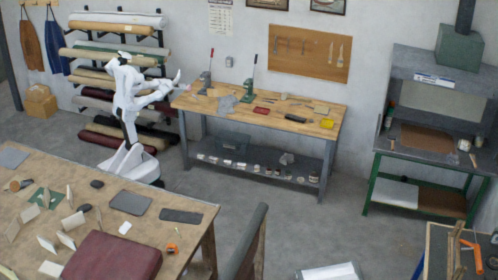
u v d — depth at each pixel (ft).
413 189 13.519
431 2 10.790
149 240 8.722
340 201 13.958
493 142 11.408
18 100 18.450
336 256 11.909
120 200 9.705
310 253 12.030
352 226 12.951
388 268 11.430
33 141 16.659
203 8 13.536
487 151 11.539
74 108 18.610
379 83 12.823
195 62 14.843
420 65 10.460
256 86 14.516
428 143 11.866
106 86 15.109
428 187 13.652
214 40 14.080
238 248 8.155
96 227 8.964
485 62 11.057
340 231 12.777
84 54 14.681
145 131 16.747
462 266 8.018
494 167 10.848
